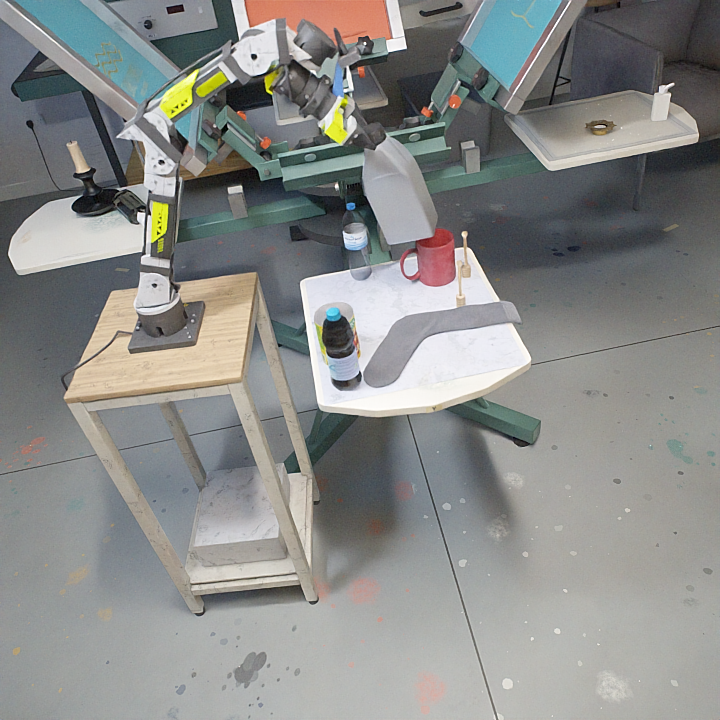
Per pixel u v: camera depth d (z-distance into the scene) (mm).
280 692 1661
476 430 2236
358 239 1394
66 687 1744
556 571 1810
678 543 1826
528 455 2127
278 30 1024
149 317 1342
